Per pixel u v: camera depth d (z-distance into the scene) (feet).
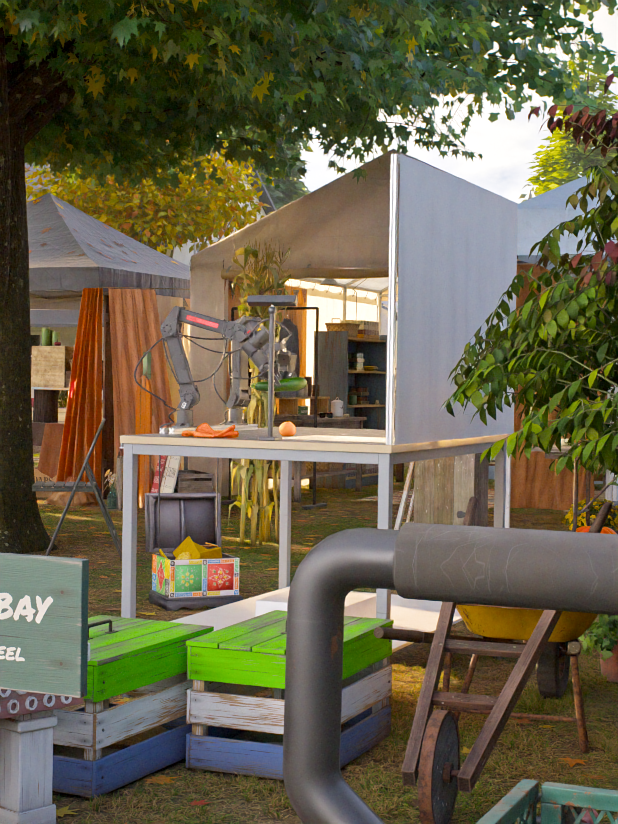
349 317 53.420
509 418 19.196
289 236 40.783
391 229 15.255
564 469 37.675
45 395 43.524
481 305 17.922
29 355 30.588
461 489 33.326
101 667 12.613
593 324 14.000
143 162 33.836
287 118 32.587
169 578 23.053
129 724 13.045
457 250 17.018
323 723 1.524
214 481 41.826
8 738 11.598
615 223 11.360
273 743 14.204
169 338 17.667
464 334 17.251
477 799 12.690
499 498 19.234
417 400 15.863
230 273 41.262
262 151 36.773
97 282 41.794
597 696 17.199
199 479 40.199
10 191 29.198
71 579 5.910
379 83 32.612
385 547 1.495
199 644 13.531
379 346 52.596
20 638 6.011
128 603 16.645
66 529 34.784
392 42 28.575
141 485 41.035
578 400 12.223
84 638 5.920
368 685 14.337
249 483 44.374
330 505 42.730
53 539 28.849
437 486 33.551
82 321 41.818
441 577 1.460
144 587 25.403
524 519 39.272
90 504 41.338
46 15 20.026
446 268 16.622
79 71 28.416
